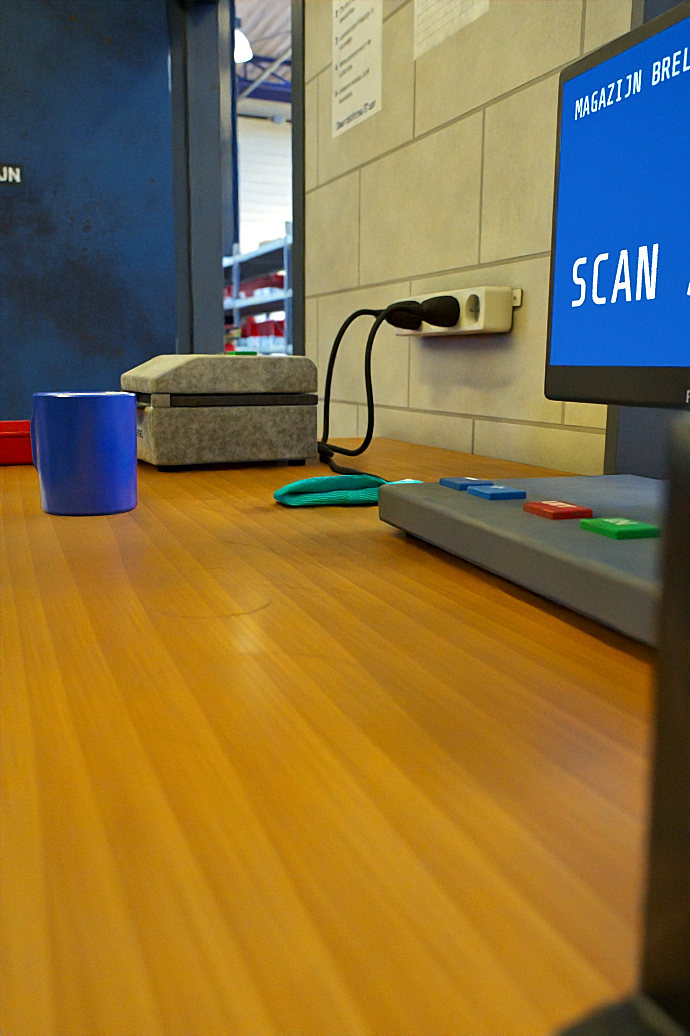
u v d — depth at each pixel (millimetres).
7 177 2587
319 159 1680
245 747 288
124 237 2729
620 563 395
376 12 1419
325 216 1670
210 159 2834
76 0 2577
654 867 142
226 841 231
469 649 388
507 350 1137
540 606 458
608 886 213
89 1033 166
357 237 1542
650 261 562
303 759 279
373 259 1488
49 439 701
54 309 2691
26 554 570
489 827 240
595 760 281
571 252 644
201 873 217
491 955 188
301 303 1799
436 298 1152
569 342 652
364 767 274
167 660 371
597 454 986
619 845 231
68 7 2572
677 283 540
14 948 189
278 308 8031
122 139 2681
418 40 1299
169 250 2783
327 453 1101
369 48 1451
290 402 1041
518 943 192
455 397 1265
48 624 420
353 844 230
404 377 1409
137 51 2656
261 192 23561
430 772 271
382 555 576
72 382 2744
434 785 263
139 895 208
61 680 347
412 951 189
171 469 999
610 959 187
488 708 322
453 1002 174
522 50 1070
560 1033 142
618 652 386
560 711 320
